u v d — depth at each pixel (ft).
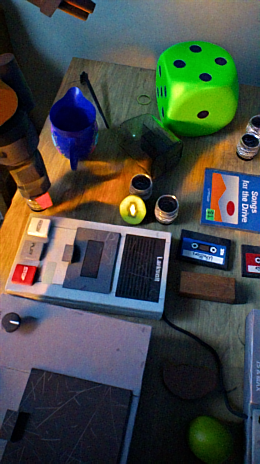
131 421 1.833
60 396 1.858
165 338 2.423
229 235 2.839
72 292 2.368
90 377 1.922
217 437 1.983
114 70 3.707
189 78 2.939
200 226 2.863
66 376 1.906
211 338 2.441
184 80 2.926
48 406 1.833
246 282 2.654
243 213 2.907
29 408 1.824
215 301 2.542
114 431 1.796
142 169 3.106
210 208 2.912
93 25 4.469
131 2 4.186
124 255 2.518
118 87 3.587
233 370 2.349
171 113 3.044
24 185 2.521
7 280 2.386
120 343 2.017
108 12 4.316
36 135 2.458
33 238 2.542
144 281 2.433
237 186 3.035
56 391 1.868
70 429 1.789
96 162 3.114
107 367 1.952
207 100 2.992
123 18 4.345
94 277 2.413
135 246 2.557
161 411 2.208
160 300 2.377
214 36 4.347
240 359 2.385
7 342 1.984
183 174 3.106
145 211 2.767
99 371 1.939
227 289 2.510
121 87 3.590
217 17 4.170
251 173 3.155
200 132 3.269
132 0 4.167
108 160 3.132
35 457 1.725
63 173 3.037
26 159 2.457
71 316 2.074
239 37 4.311
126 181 3.035
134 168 3.106
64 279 2.395
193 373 2.285
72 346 1.994
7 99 2.113
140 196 2.846
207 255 2.700
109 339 2.024
